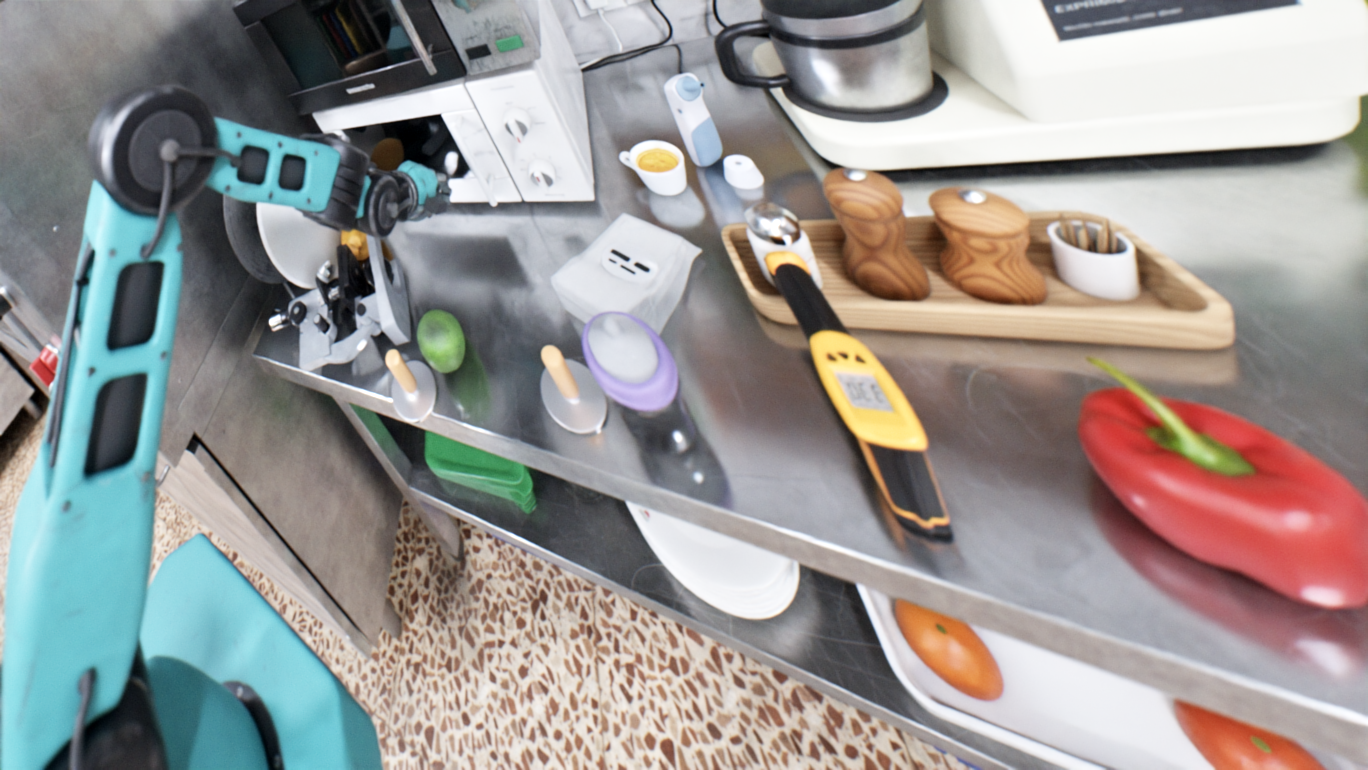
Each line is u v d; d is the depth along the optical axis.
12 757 0.243
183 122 0.351
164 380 0.322
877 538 0.329
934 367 0.376
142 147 0.329
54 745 0.251
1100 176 0.411
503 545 0.967
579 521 0.749
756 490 0.376
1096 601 0.273
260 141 0.408
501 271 0.662
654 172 0.619
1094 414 0.292
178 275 0.339
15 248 0.613
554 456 0.465
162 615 0.465
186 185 0.346
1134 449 0.273
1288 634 0.241
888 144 0.481
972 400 0.353
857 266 0.426
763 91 0.663
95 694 0.266
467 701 0.830
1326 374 0.289
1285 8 0.339
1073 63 0.397
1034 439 0.326
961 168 0.470
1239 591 0.255
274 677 0.381
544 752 0.746
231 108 0.982
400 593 0.996
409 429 1.004
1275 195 0.353
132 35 0.849
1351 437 0.271
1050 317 0.347
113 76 0.796
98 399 0.306
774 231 0.440
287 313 0.755
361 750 0.344
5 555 1.661
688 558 0.614
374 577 0.900
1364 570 0.225
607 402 0.475
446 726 0.820
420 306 0.689
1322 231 0.329
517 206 0.739
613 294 0.506
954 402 0.357
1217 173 0.377
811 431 0.385
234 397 0.789
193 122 0.355
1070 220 0.358
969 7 0.441
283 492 0.805
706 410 0.430
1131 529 0.284
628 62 0.867
